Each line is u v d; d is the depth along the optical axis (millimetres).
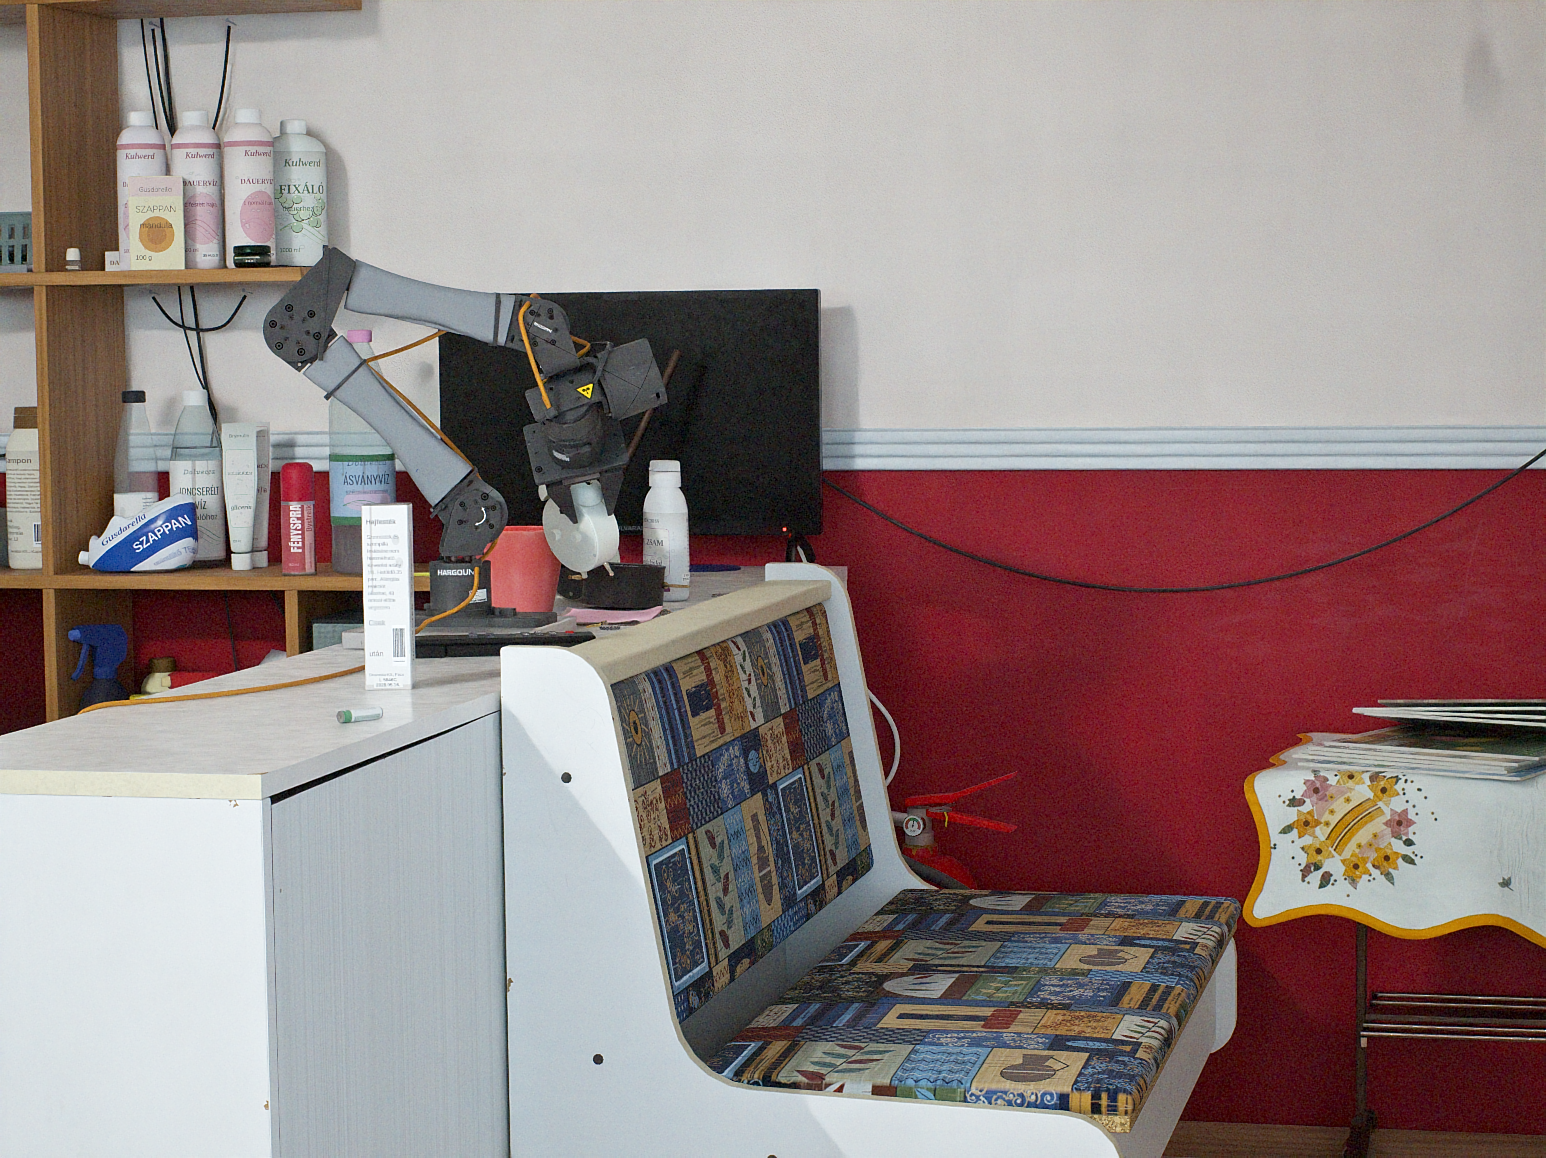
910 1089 2918
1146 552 4359
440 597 3399
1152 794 4383
